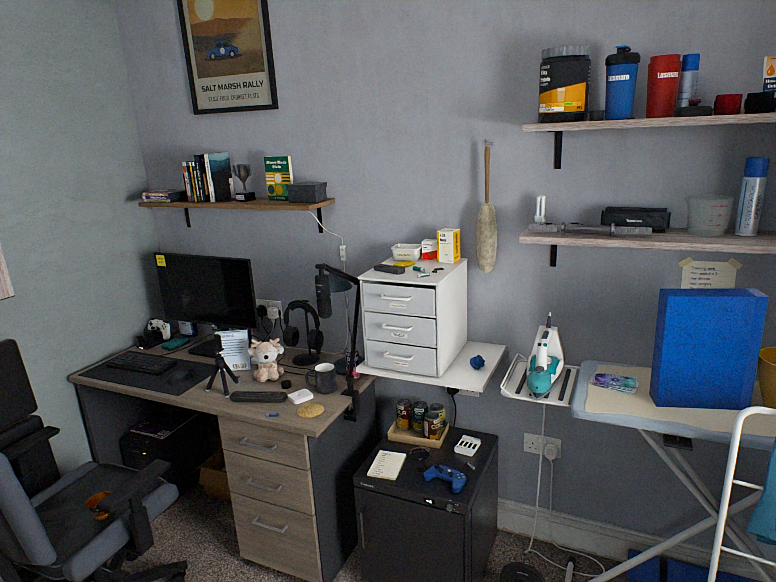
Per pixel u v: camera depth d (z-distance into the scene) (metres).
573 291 1.899
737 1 1.476
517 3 1.703
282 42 2.081
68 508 1.858
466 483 1.850
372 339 1.897
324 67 2.040
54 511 1.841
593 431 2.023
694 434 1.396
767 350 1.478
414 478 1.890
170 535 2.379
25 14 2.029
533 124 1.582
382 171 2.067
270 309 2.457
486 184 1.861
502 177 1.884
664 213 1.620
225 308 2.352
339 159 2.129
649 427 1.440
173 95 2.377
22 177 2.068
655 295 1.789
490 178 1.902
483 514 1.981
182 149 2.447
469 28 1.784
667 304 1.418
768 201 1.582
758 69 1.501
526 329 2.014
